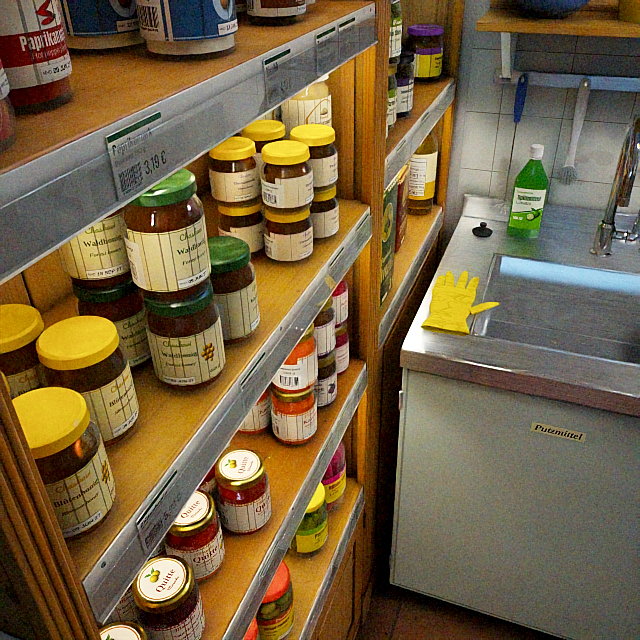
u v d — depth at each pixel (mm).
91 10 558
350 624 1572
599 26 1245
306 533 1187
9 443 369
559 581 1444
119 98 453
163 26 536
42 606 424
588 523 1322
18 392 564
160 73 518
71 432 446
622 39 1414
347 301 1096
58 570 433
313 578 1202
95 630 490
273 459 999
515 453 1294
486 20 1323
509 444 1287
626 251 1557
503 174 1631
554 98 1526
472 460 1345
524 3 1304
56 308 783
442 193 1714
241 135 964
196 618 720
